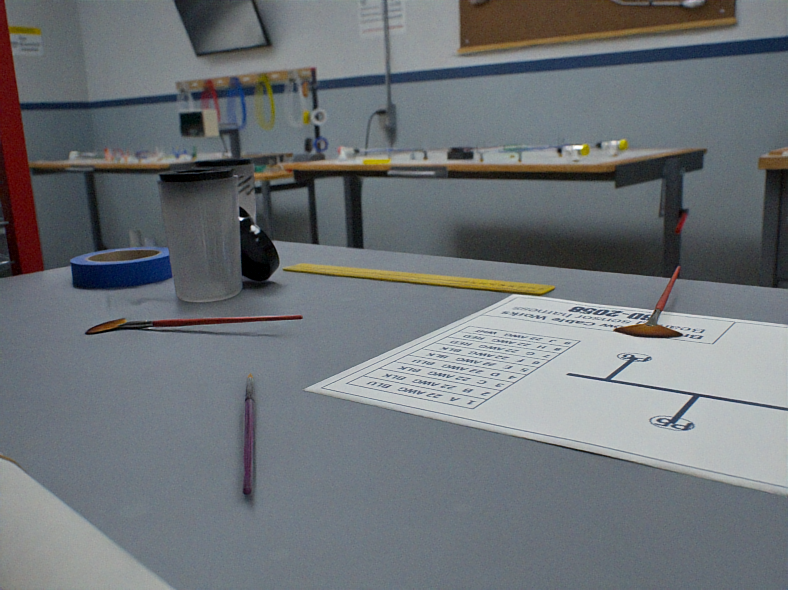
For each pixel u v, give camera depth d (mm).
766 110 2621
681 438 383
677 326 578
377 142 3734
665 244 2301
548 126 3145
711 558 282
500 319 619
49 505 238
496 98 3272
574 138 3083
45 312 720
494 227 3406
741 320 586
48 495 253
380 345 566
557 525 309
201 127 3179
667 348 527
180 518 328
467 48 3288
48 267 5184
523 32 3118
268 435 412
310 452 388
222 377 510
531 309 643
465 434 401
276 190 3260
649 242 2972
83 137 5272
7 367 554
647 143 2901
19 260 981
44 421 447
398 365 518
